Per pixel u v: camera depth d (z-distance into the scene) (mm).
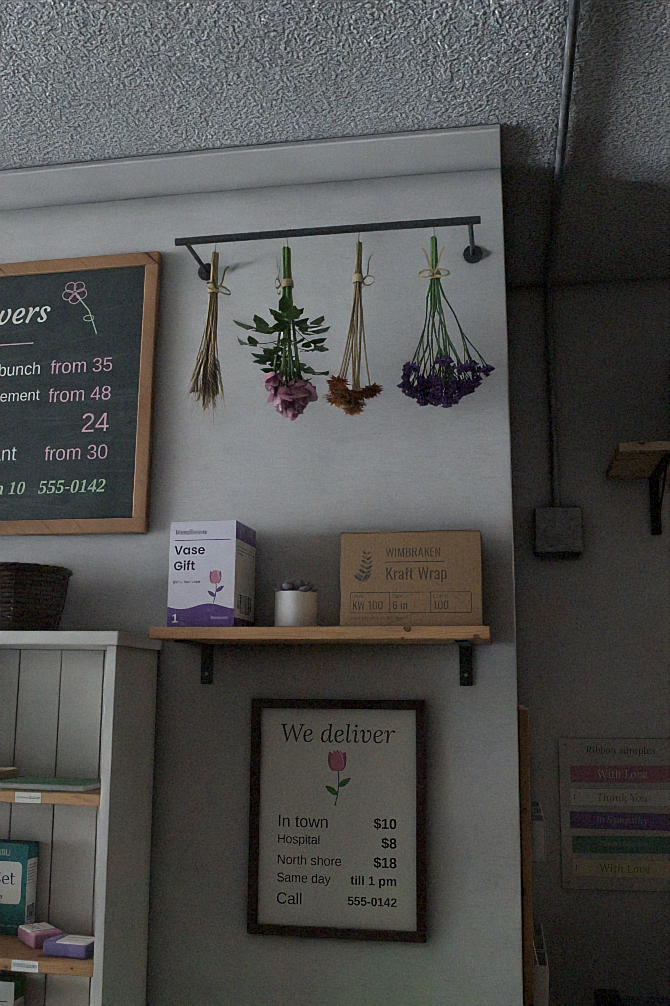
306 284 2049
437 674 1846
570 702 2424
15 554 2045
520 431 2579
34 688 1953
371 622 1706
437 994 1735
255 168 2031
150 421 2029
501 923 1740
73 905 1854
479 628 1653
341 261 2045
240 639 1736
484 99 1807
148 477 2009
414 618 1695
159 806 1889
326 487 1955
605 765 2375
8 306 2150
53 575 1844
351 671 1876
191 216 2128
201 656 1929
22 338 2128
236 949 1811
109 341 2089
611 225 2294
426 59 1692
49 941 1681
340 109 1844
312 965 1782
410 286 2007
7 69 1721
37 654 1966
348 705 1845
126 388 2060
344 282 2034
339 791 1826
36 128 1908
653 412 2527
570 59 1652
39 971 1642
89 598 1997
